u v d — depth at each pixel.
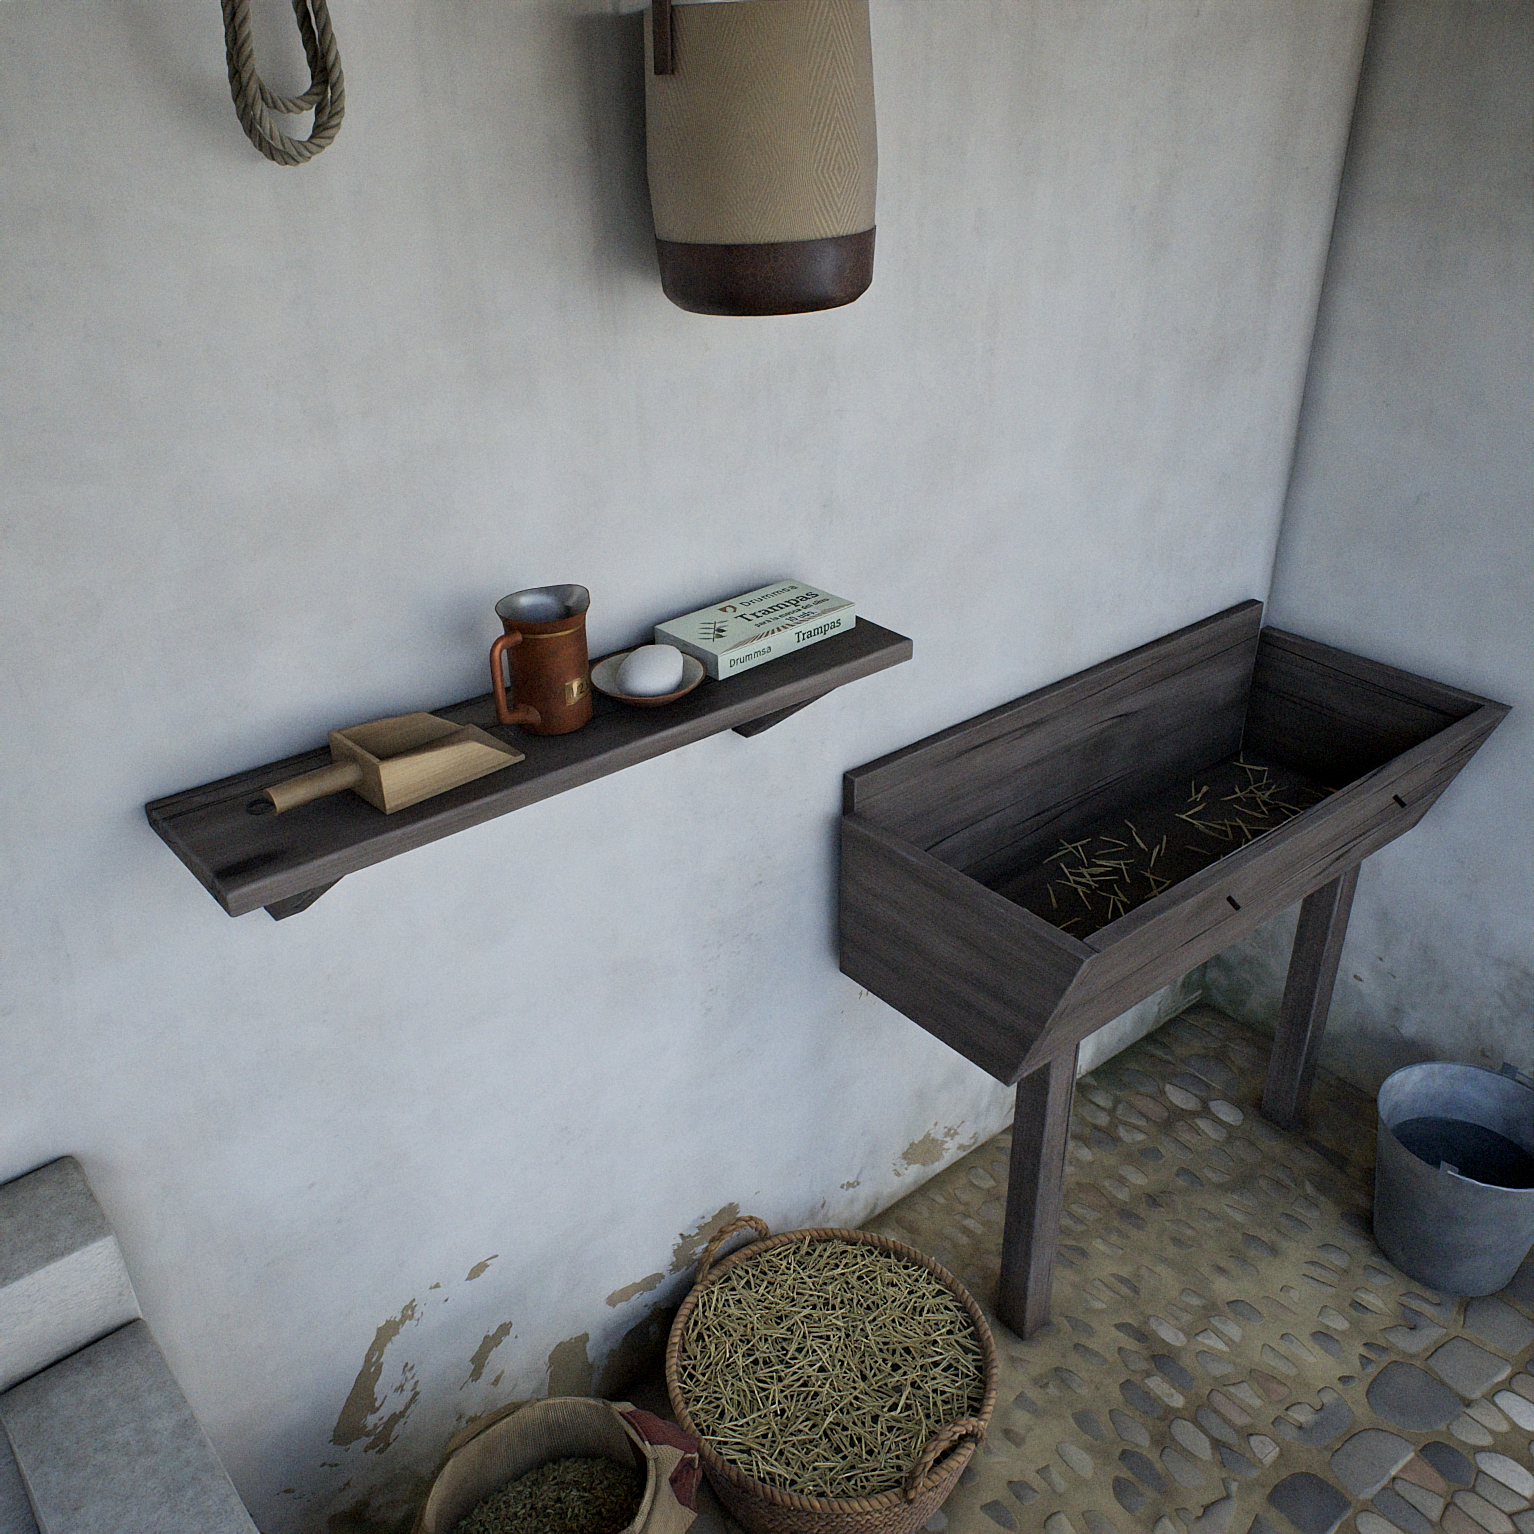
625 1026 1.856
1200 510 2.264
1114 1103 2.666
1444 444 2.180
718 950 1.918
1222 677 2.449
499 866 1.622
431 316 1.326
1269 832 1.883
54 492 1.176
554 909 1.700
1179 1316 2.244
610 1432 1.669
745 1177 2.151
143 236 1.148
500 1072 1.742
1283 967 2.740
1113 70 1.774
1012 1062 1.813
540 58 1.302
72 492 1.185
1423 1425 2.077
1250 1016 2.845
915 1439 1.866
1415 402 2.194
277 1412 1.716
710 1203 2.118
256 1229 1.593
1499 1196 2.125
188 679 1.307
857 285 1.327
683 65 1.223
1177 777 2.477
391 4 1.203
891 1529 1.845
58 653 1.226
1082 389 1.965
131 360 1.176
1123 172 1.855
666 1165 2.017
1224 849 2.287
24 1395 1.284
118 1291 1.339
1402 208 2.120
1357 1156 2.542
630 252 1.434
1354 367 2.251
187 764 1.338
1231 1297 2.275
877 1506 1.773
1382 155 2.118
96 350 1.157
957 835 2.123
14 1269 1.278
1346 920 2.402
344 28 1.187
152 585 1.255
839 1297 2.054
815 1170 2.266
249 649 1.333
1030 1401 2.114
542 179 1.346
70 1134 1.404
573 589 1.441
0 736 1.222
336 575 1.361
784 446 1.659
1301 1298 2.273
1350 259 2.202
